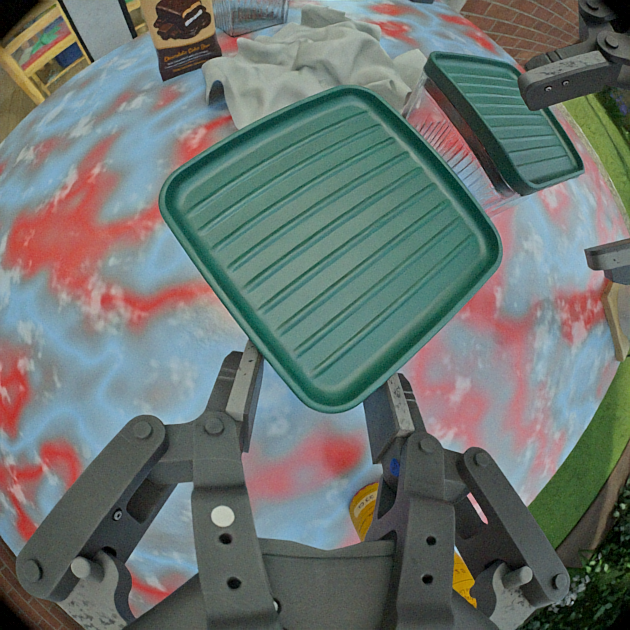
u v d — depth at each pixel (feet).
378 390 0.325
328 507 0.708
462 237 0.326
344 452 0.725
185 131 0.713
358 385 0.286
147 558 0.604
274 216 0.293
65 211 0.638
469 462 0.225
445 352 0.785
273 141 0.298
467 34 0.984
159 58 0.578
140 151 0.688
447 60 0.352
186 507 0.648
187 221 0.277
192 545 0.637
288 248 0.293
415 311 0.309
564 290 0.892
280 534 0.682
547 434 0.842
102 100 0.667
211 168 0.283
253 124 0.273
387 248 0.306
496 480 0.207
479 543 0.184
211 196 0.282
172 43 0.538
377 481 0.733
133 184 0.681
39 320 0.608
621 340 0.906
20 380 0.577
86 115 0.655
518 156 0.360
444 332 0.788
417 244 0.315
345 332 0.296
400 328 0.305
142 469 0.166
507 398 0.814
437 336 0.784
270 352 0.262
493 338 0.815
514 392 0.820
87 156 0.656
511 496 0.191
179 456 0.198
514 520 0.168
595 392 0.909
